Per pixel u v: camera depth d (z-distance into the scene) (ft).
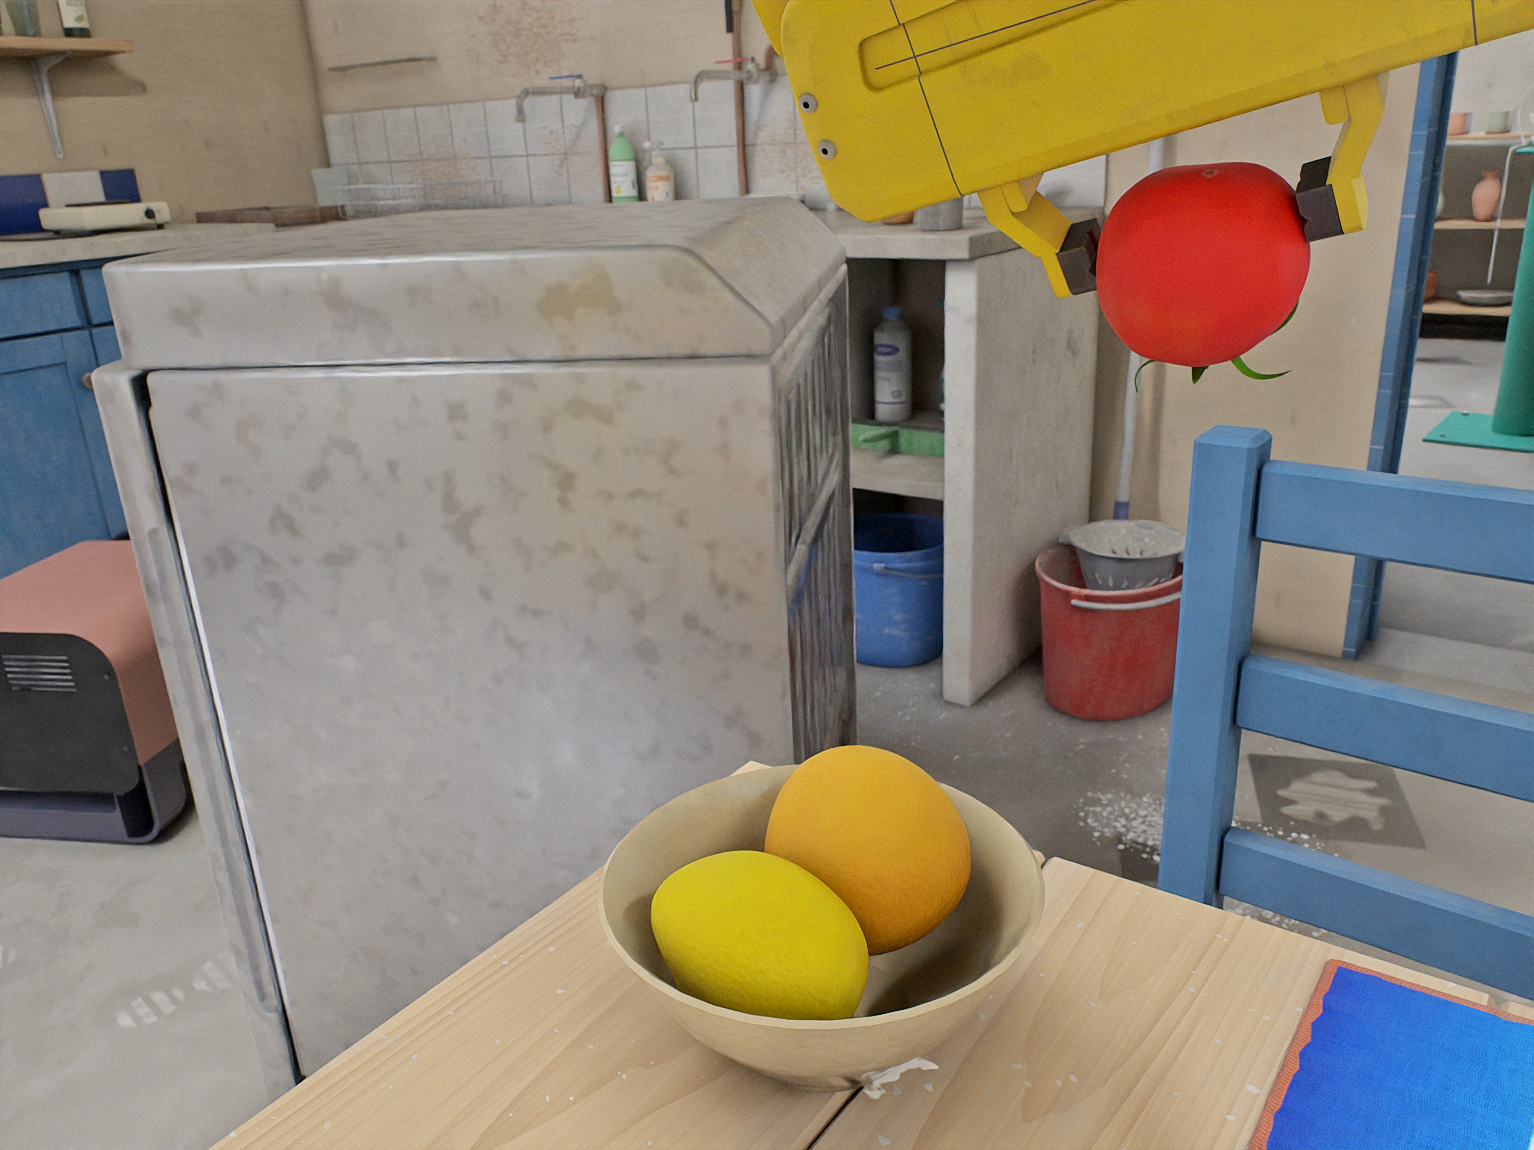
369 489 3.460
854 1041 1.123
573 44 10.123
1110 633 7.003
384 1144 1.265
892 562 7.783
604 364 3.236
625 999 1.461
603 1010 1.444
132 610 6.321
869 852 1.280
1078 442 8.246
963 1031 1.381
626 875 1.373
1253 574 2.291
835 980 1.144
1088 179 7.908
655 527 3.367
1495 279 18.899
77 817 6.438
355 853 3.937
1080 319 7.901
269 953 4.221
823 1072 1.177
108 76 10.610
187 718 3.855
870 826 1.290
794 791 1.369
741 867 1.229
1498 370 16.027
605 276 3.185
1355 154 1.037
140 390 3.527
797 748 3.921
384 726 3.743
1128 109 1.059
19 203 10.183
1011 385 7.193
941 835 1.310
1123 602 6.919
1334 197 1.073
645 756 3.638
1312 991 1.416
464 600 3.542
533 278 3.216
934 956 1.408
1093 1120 1.249
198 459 3.510
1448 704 2.106
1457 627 8.289
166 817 6.416
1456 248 19.079
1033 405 7.511
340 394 3.369
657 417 3.253
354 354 3.370
